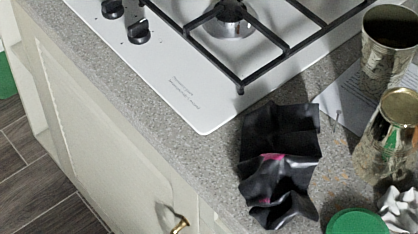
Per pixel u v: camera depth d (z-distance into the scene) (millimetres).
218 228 1057
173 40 1080
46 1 1148
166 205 1230
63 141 1643
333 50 1073
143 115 993
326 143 961
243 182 886
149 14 1118
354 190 912
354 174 928
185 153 952
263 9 1124
